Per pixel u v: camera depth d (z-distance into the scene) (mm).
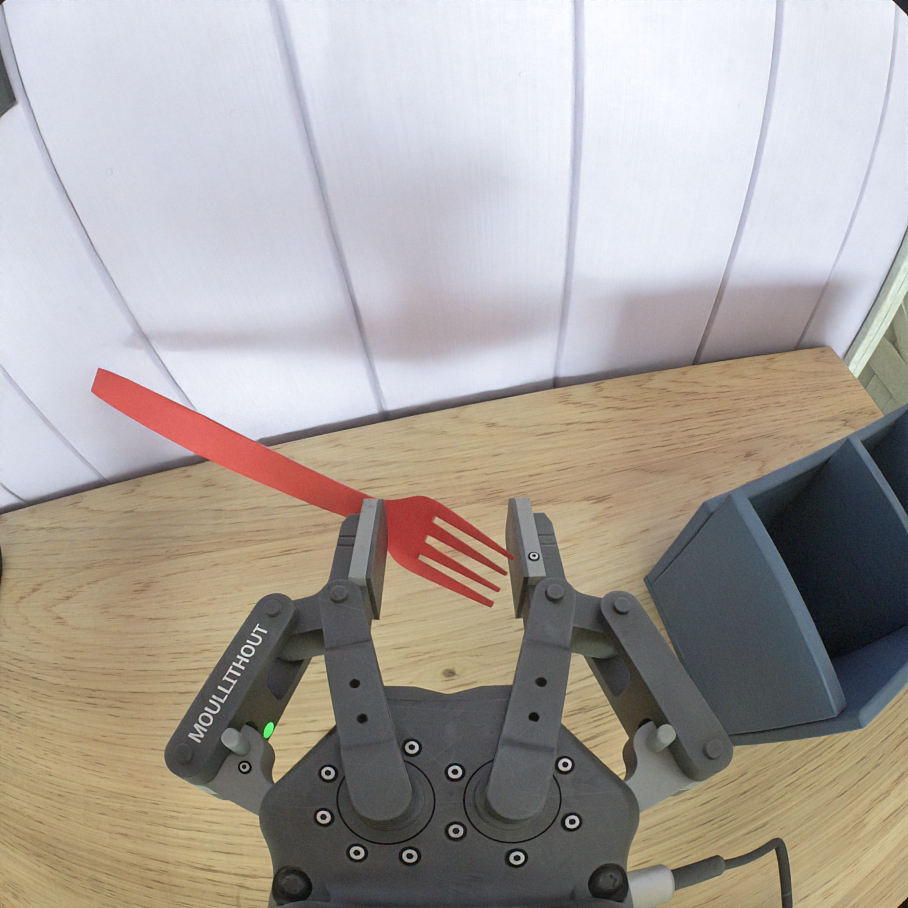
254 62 108
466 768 80
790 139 148
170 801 143
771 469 221
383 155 152
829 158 154
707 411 250
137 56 88
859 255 213
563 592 117
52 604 207
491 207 180
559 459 240
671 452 236
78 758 150
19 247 126
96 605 207
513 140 154
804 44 99
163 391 223
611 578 199
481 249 197
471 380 267
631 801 71
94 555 227
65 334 173
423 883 59
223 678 94
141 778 149
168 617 202
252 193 152
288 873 59
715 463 228
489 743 85
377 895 55
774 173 167
